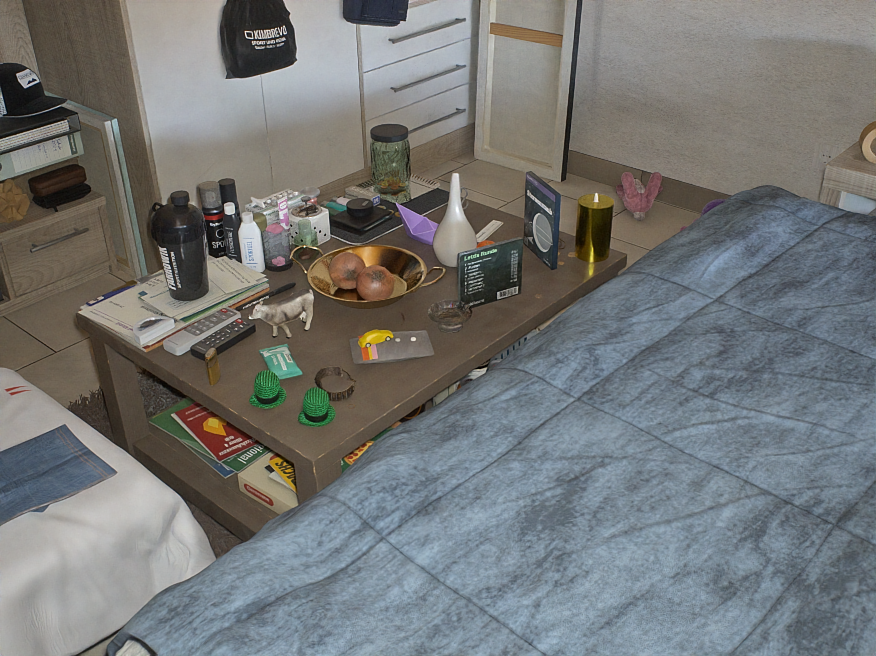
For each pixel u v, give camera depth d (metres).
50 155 2.703
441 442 1.339
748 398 1.413
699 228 1.902
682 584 1.108
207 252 2.029
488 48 3.502
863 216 1.961
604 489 1.248
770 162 3.046
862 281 1.710
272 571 1.113
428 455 1.308
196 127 2.770
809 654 1.020
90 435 1.473
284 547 1.155
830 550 1.150
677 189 3.305
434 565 1.140
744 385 1.441
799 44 2.834
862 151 2.429
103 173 2.833
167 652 1.006
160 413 2.097
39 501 1.335
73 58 2.737
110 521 1.335
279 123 3.000
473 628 1.057
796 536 1.170
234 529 1.844
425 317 1.849
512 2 3.408
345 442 1.532
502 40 3.492
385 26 3.132
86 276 2.910
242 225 1.959
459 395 1.469
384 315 1.858
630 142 3.365
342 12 3.041
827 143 2.896
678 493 1.240
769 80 2.939
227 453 1.961
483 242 2.037
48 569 1.269
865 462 1.286
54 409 1.535
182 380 1.681
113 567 1.354
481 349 1.751
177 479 1.931
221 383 1.669
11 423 1.510
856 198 2.545
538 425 1.369
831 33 2.760
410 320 1.841
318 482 1.534
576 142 3.521
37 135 2.631
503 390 1.445
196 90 2.727
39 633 1.311
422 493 1.239
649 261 1.801
